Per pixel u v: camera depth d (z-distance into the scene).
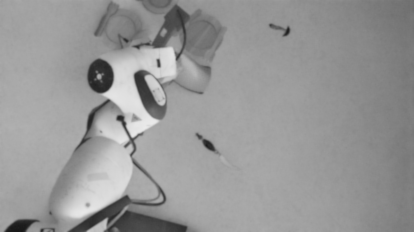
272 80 1.739
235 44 1.758
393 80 1.744
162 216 1.662
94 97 1.723
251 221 1.663
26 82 1.728
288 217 1.666
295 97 1.731
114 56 1.183
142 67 1.244
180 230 1.610
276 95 1.731
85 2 1.776
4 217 1.656
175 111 1.718
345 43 1.763
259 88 1.734
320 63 1.751
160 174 1.684
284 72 1.744
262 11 1.779
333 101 1.730
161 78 1.344
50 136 1.700
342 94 1.734
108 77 1.158
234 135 1.708
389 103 1.731
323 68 1.748
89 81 1.182
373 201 1.678
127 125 1.214
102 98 1.723
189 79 1.638
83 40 1.754
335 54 1.757
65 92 1.724
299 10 1.781
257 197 1.676
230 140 1.705
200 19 1.759
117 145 1.029
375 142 1.709
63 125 1.706
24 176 1.678
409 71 1.750
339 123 1.718
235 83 1.736
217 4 1.781
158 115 1.206
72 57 1.744
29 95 1.721
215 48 1.736
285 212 1.669
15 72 1.734
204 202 1.671
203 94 1.729
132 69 1.203
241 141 1.705
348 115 1.723
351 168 1.694
